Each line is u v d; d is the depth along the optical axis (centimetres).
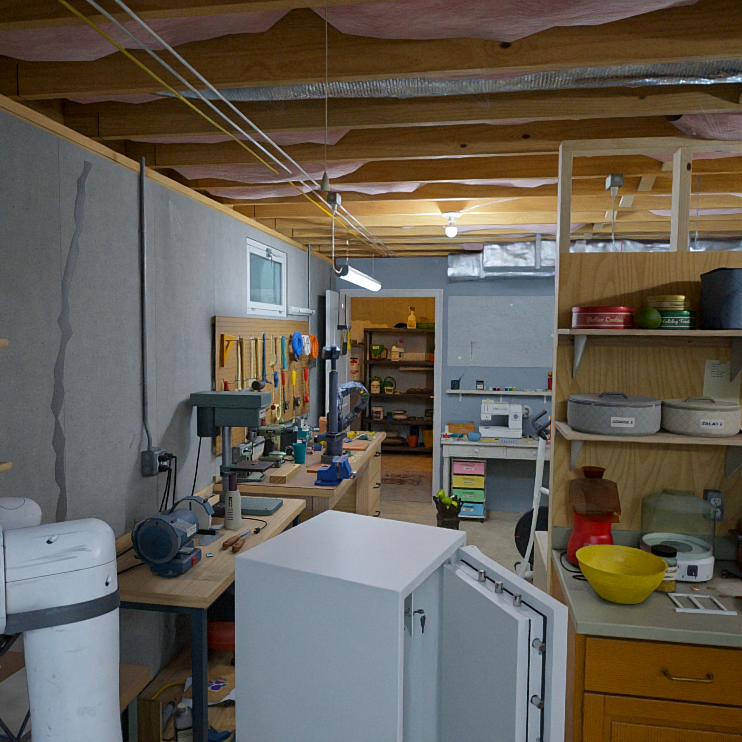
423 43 166.9
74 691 69.7
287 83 176.2
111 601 73.9
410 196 330.5
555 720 162.2
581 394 221.0
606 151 226.2
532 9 143.7
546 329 574.9
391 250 577.1
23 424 189.5
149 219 259.7
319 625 173.8
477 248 504.6
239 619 186.7
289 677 179.4
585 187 315.7
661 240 452.2
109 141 258.2
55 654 69.5
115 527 239.5
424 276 591.6
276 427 364.0
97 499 227.7
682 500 225.4
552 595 232.0
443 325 591.5
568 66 163.1
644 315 198.7
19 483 188.4
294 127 215.2
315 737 176.5
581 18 148.8
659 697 176.6
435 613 212.1
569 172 226.0
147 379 257.7
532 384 581.2
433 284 590.6
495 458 591.1
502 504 592.7
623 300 224.6
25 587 68.4
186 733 213.0
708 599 189.6
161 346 271.8
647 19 157.5
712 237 456.7
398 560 184.0
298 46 172.5
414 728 218.0
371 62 169.5
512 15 147.4
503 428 565.0
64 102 228.7
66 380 209.1
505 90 186.6
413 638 216.3
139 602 203.6
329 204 320.6
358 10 147.8
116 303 237.2
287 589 178.1
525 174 281.3
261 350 391.6
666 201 347.5
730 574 209.5
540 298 574.0
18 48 165.0
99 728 71.0
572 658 184.0
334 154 254.2
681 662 173.2
